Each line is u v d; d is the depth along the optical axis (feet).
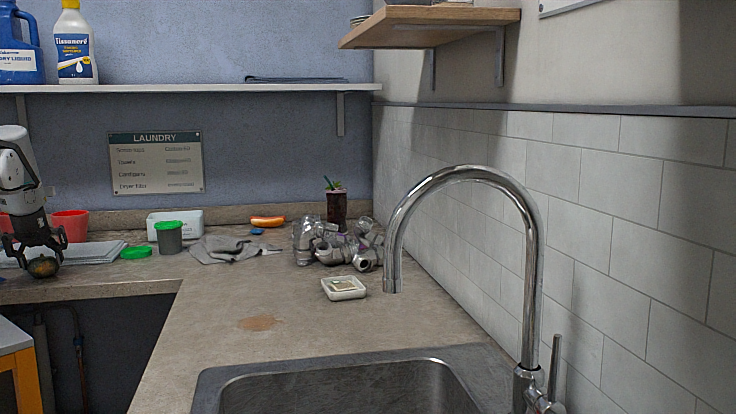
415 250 5.009
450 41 3.866
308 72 6.450
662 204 1.881
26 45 5.367
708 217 1.689
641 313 2.013
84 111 6.076
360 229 5.088
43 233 4.518
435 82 4.298
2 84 5.358
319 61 6.450
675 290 1.840
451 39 3.736
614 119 2.115
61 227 4.577
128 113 6.164
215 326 3.598
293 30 6.332
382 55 6.064
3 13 5.275
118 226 6.306
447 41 3.864
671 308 1.862
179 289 4.313
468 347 3.239
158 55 6.112
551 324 2.658
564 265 2.518
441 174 2.170
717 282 1.667
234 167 6.492
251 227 6.401
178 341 3.378
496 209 3.225
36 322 6.207
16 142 4.080
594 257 2.285
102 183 6.249
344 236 5.485
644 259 1.983
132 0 5.962
